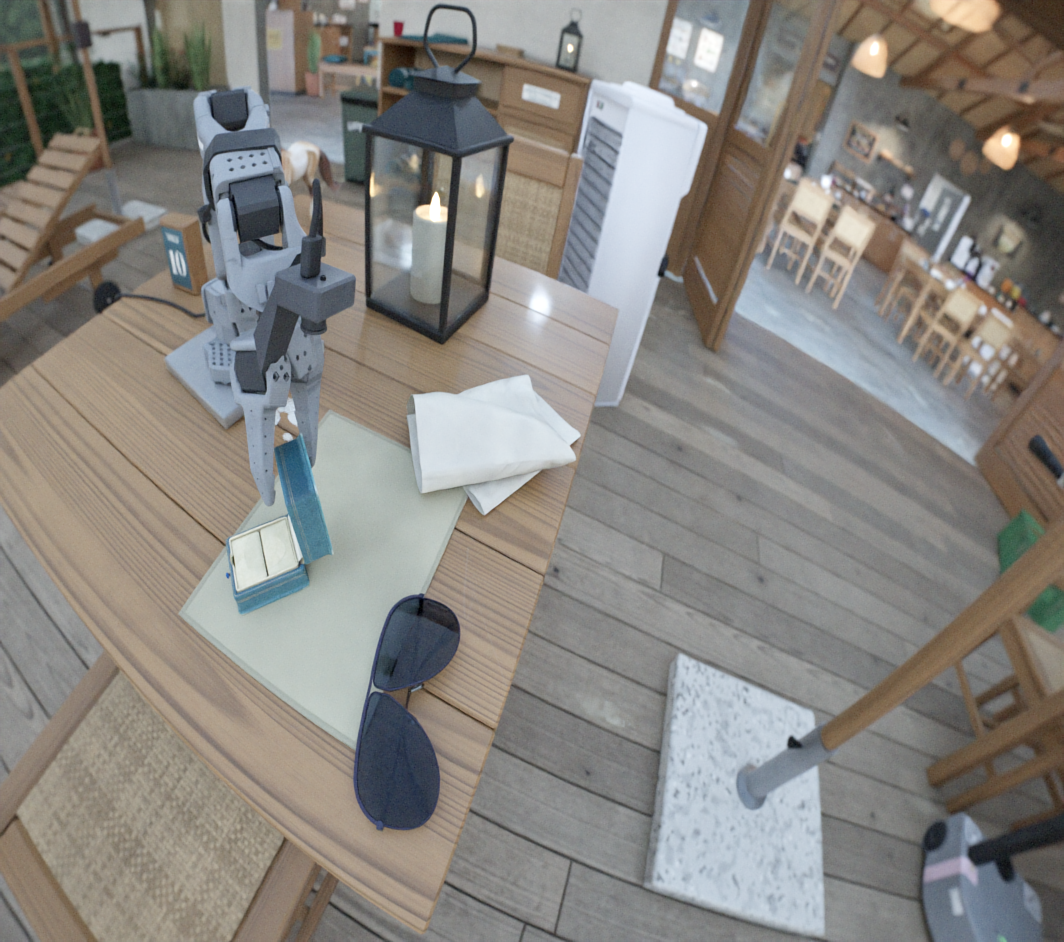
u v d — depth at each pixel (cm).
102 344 46.1
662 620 126.8
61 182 133.0
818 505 175.7
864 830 89.9
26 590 88.1
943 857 76.8
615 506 152.3
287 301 21.8
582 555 137.8
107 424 38.5
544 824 88.3
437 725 29.0
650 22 221.7
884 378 307.0
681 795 89.4
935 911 70.8
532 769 95.8
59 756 40.0
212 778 45.5
